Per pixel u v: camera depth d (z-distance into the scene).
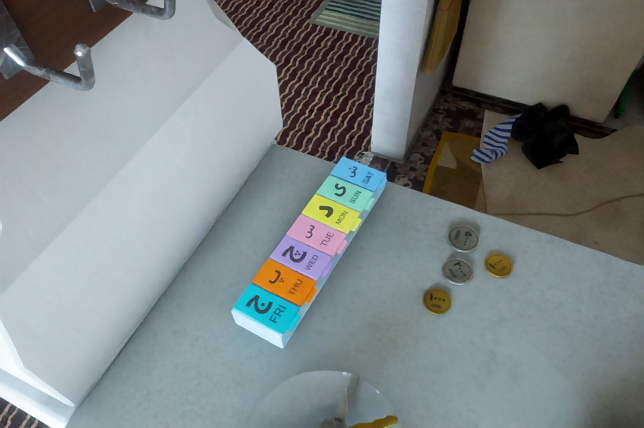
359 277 0.441
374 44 2.358
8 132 0.275
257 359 0.399
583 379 0.385
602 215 1.732
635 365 0.390
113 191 0.362
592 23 1.678
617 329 0.408
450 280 0.435
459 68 2.011
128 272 0.384
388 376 0.389
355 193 0.465
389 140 1.867
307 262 0.423
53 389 0.352
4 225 0.292
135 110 0.359
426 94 1.898
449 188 1.823
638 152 1.903
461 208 0.483
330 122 2.054
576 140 1.949
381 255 0.454
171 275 0.443
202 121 0.423
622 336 0.404
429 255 0.453
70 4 0.266
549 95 1.931
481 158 1.894
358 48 2.343
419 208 0.484
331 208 0.456
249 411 0.376
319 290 0.431
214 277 0.444
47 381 0.343
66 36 0.269
